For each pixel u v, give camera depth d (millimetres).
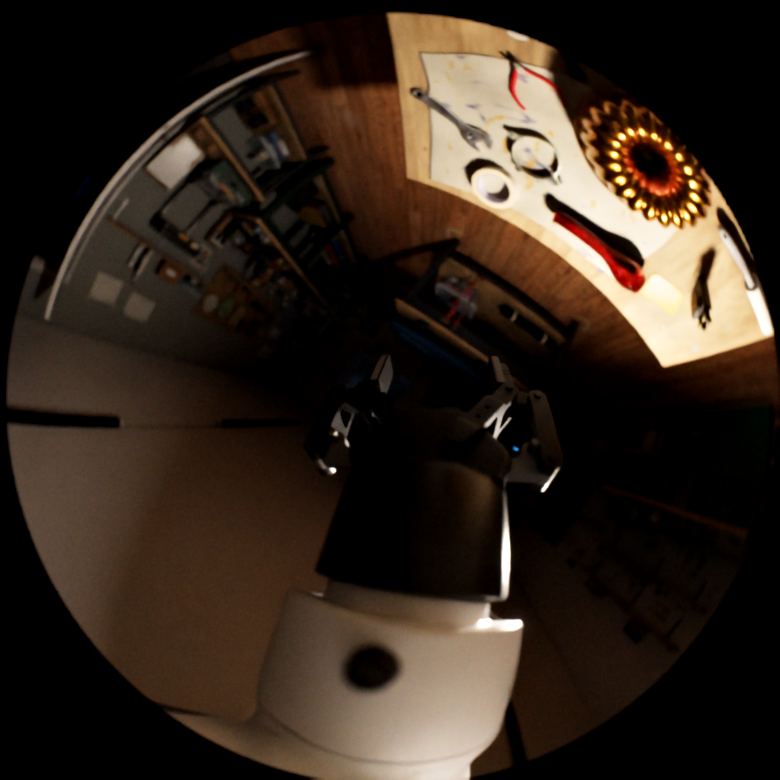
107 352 873
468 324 2910
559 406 2991
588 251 332
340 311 3294
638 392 1382
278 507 1351
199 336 1999
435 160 360
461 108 186
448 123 238
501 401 126
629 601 717
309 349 4368
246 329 2600
